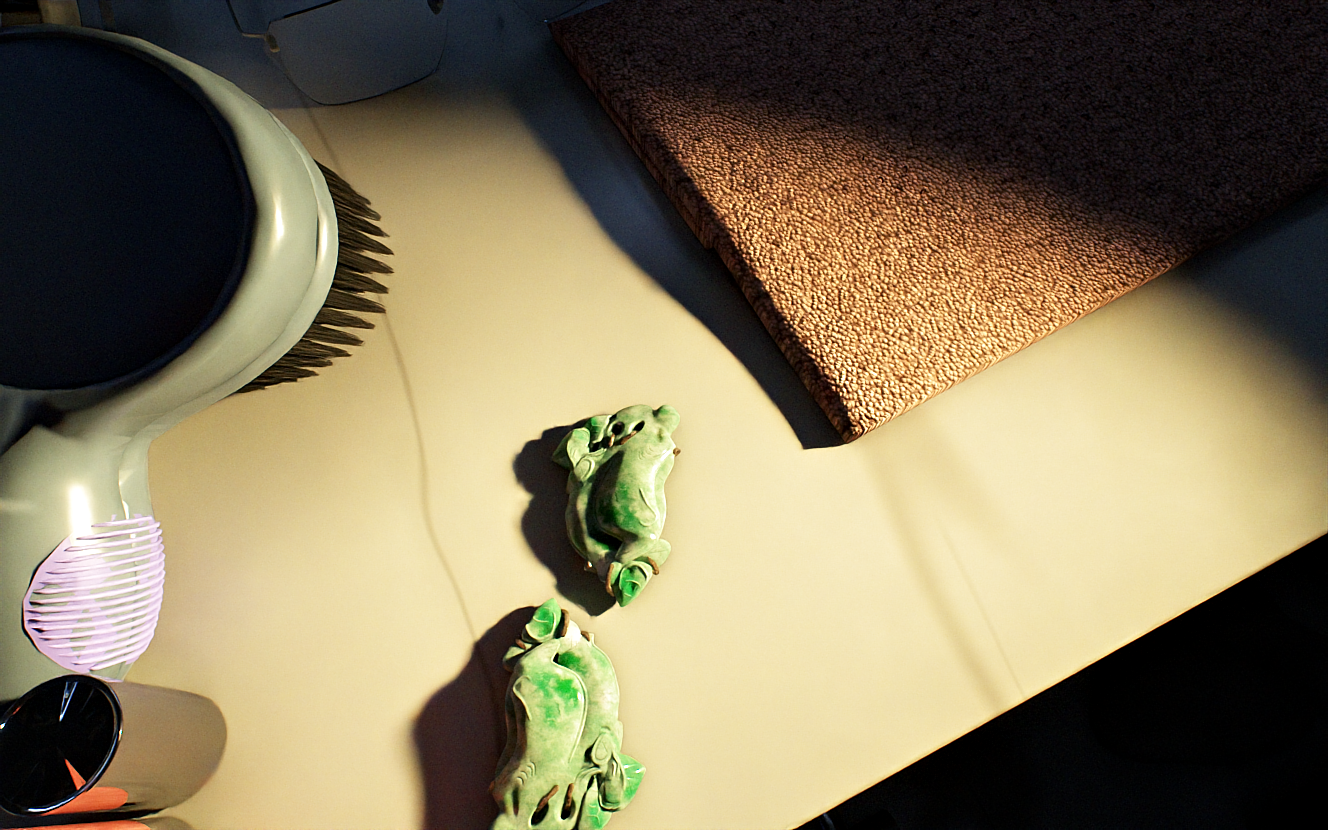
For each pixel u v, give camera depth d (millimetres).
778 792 163
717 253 229
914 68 252
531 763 158
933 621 180
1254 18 265
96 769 133
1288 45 261
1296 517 192
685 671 175
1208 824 909
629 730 169
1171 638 912
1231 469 198
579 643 173
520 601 182
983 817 912
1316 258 229
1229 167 239
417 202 238
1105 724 934
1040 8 266
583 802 157
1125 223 228
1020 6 267
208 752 161
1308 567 1052
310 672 174
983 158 236
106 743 134
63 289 149
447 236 232
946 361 206
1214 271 227
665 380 209
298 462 198
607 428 196
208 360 147
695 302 221
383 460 198
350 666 175
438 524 190
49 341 149
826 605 181
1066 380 210
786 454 199
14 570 144
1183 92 251
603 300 222
